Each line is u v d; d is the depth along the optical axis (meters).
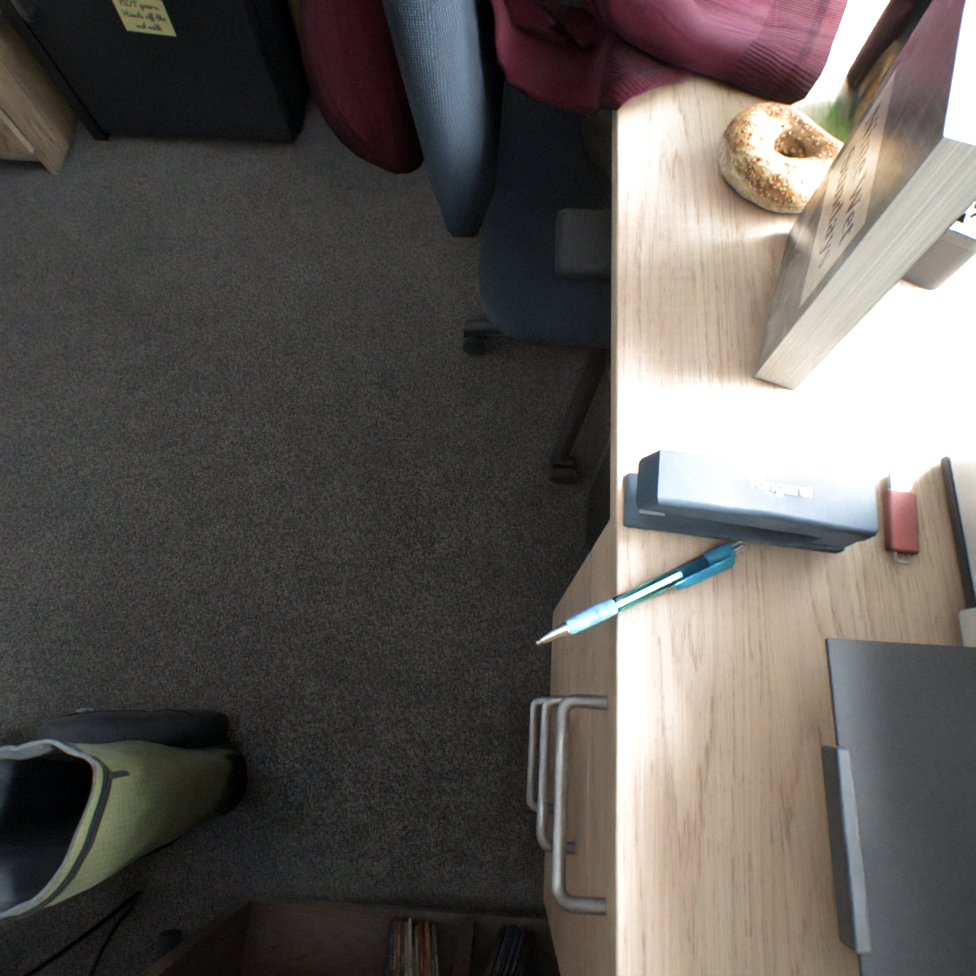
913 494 0.400
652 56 0.524
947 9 0.292
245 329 1.289
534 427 1.227
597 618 0.373
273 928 0.894
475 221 0.654
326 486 1.182
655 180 0.490
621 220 0.477
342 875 0.977
